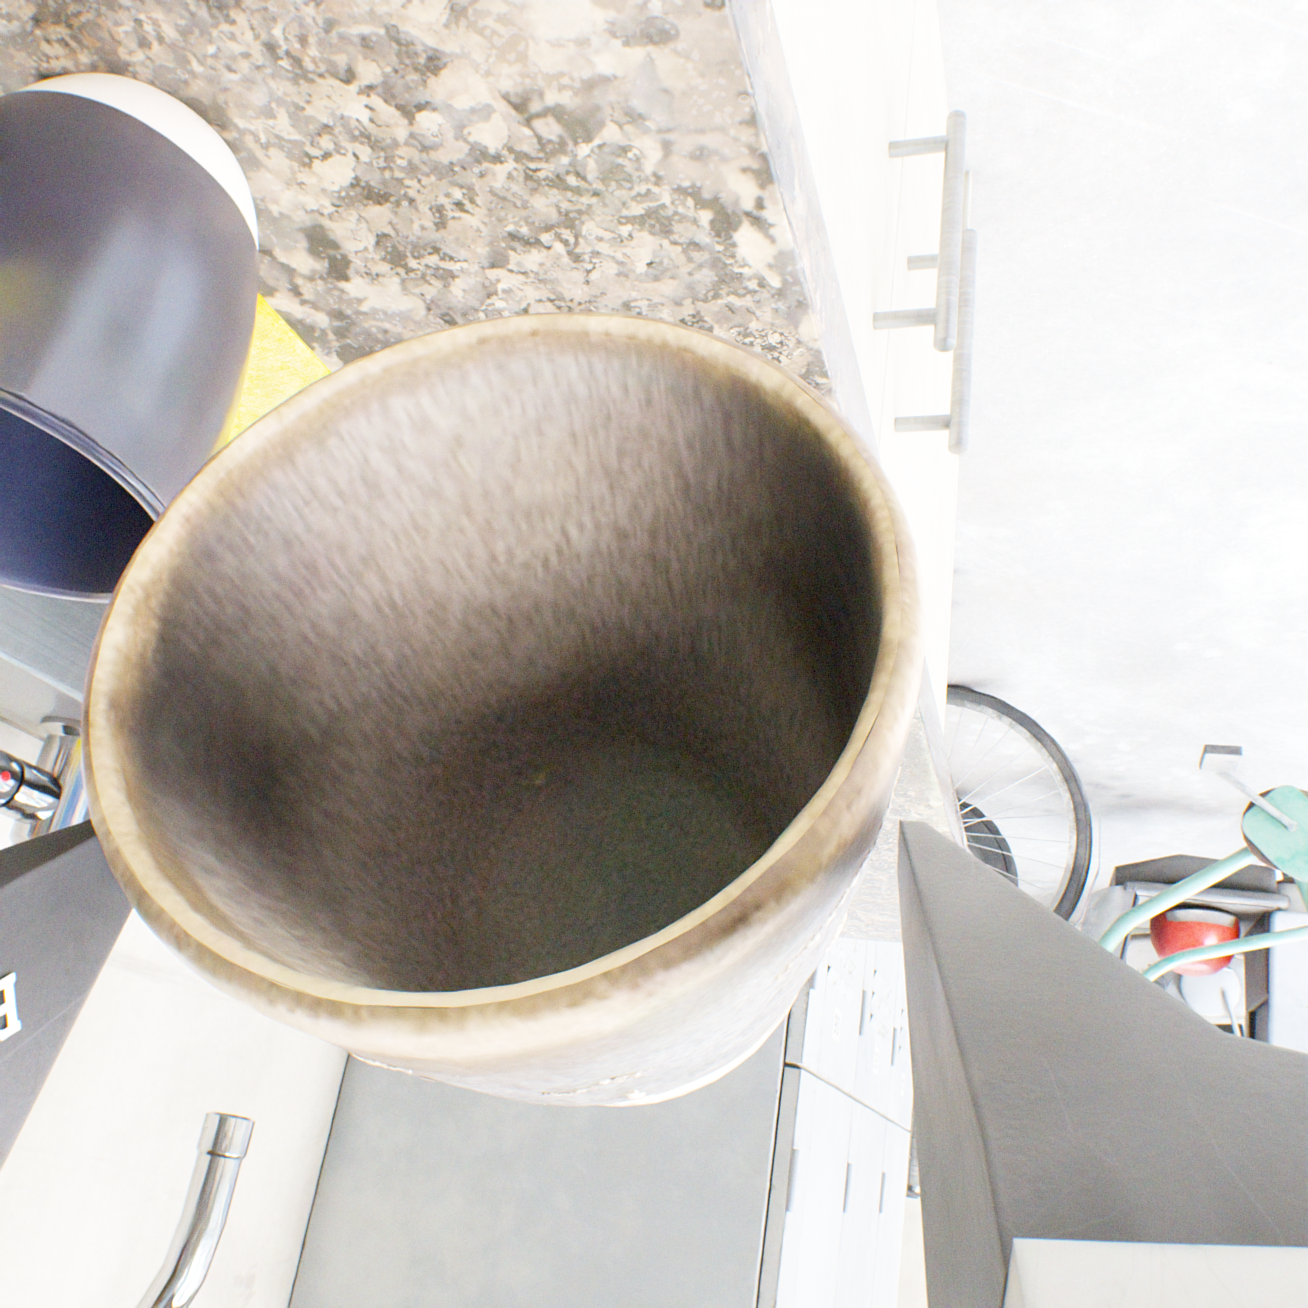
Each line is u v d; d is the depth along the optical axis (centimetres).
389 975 14.4
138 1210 85.6
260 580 13.8
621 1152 99.6
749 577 15.0
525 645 17.3
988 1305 5.7
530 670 17.6
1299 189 118.5
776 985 11.6
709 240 25.5
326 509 14.2
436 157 24.5
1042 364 150.6
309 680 14.8
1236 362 144.0
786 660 15.3
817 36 46.5
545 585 16.6
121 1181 84.0
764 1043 99.9
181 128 23.1
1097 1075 6.6
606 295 27.8
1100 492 174.8
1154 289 135.1
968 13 107.0
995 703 242.1
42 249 19.6
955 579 206.4
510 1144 102.8
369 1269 101.8
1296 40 103.5
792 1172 94.9
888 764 9.8
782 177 24.0
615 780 19.0
